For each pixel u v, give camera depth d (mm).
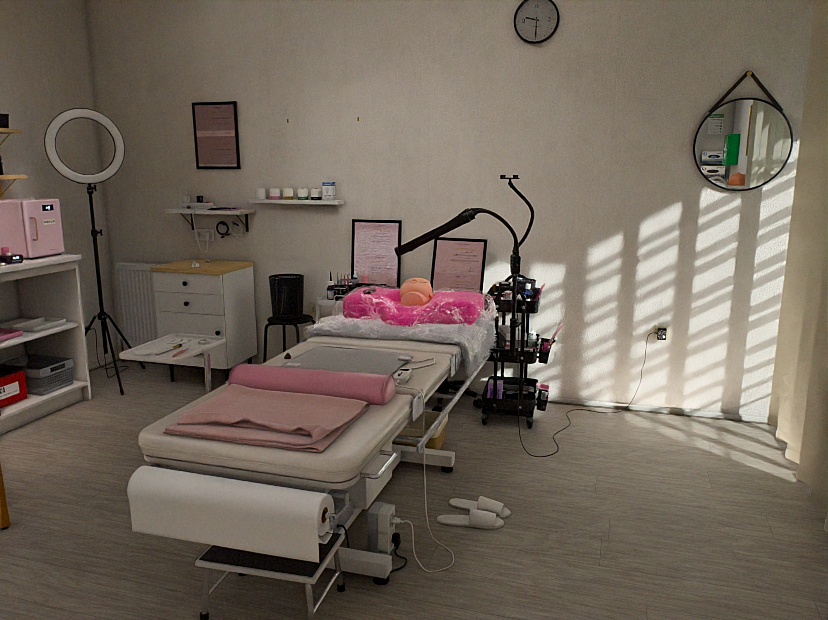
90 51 4647
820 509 2870
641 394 4016
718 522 2765
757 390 3822
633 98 3711
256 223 4537
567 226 3949
